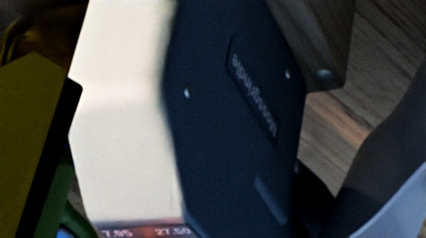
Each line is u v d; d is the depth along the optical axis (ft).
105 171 0.808
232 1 0.874
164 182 0.773
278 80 0.984
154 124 0.757
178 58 0.765
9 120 0.183
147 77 0.754
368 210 0.899
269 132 0.951
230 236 0.854
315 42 1.005
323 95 1.383
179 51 0.767
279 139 0.982
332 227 0.990
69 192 1.993
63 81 0.212
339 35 1.054
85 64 0.814
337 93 1.368
